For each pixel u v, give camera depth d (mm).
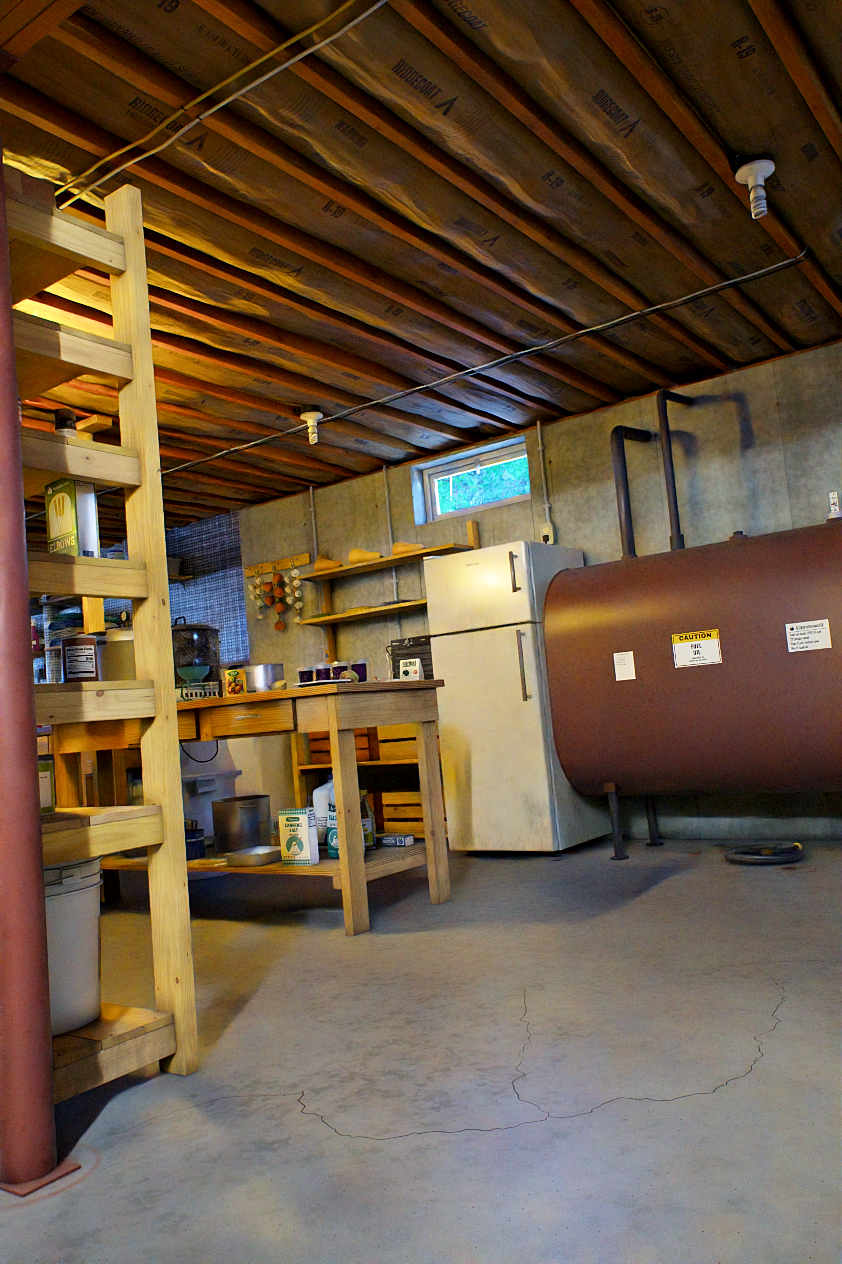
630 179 2973
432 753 3800
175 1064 2122
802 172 3048
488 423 5467
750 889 3495
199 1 2092
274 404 4783
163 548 2226
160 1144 1767
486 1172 1546
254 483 6202
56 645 7686
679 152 2857
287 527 6452
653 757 4202
